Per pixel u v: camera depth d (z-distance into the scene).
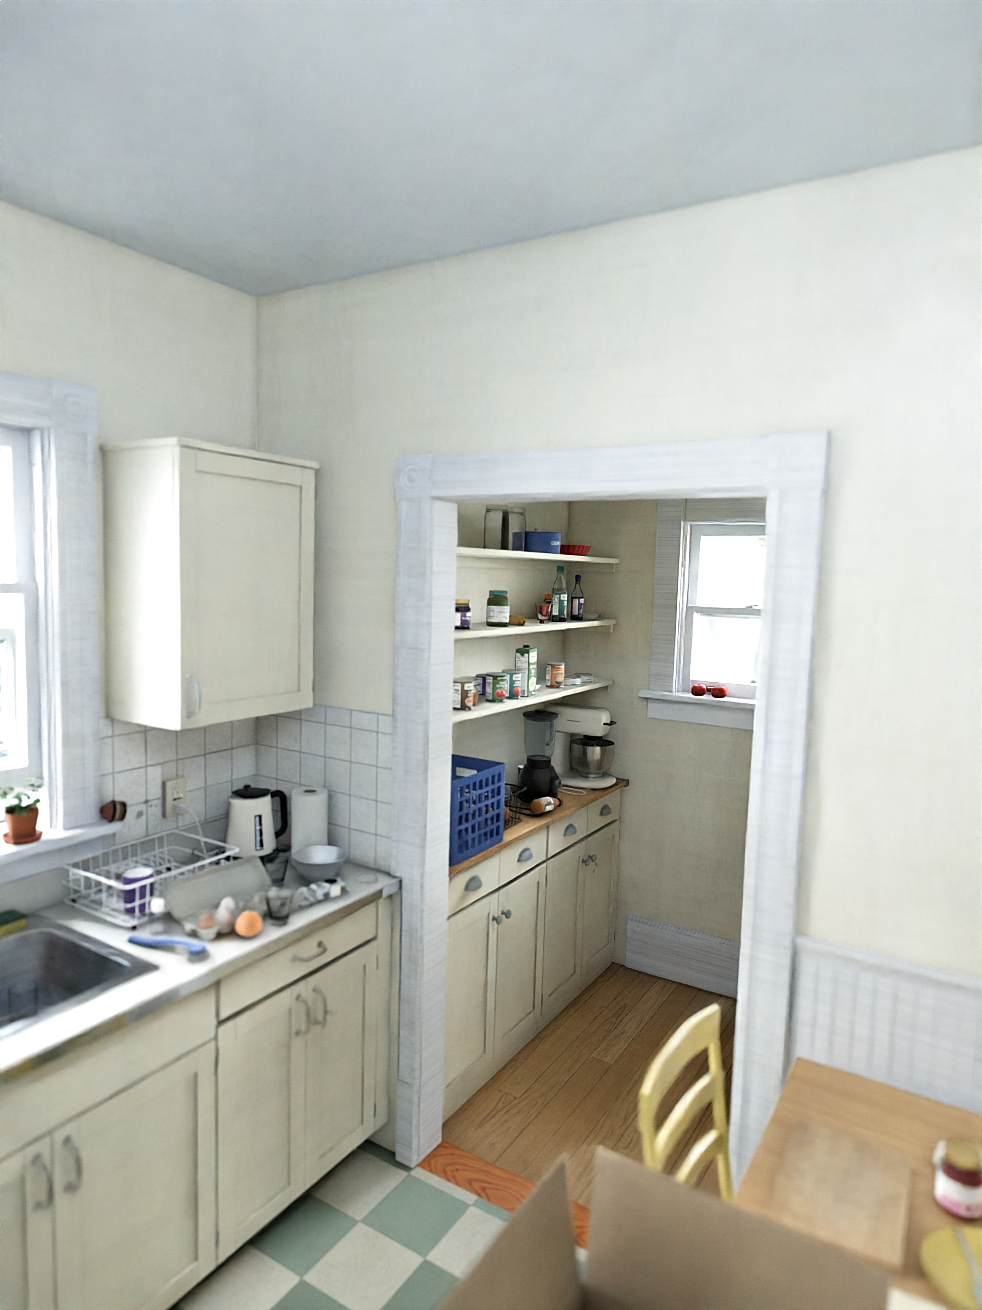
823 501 1.844
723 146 1.680
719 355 1.943
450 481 2.344
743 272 1.902
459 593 3.224
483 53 1.401
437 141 1.693
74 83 1.525
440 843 2.561
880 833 1.828
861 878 1.854
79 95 1.564
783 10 1.274
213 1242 2.056
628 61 1.411
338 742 2.648
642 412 2.051
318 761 2.700
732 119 1.580
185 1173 1.975
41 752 2.261
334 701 2.653
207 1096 2.004
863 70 1.417
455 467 2.332
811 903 1.915
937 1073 1.794
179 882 2.189
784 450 1.858
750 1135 2.009
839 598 1.840
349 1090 2.478
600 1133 2.763
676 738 3.750
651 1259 1.281
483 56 1.409
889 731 1.804
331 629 2.640
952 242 1.683
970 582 1.706
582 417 2.136
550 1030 3.377
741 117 1.572
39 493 2.185
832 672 1.858
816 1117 1.706
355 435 2.536
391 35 1.361
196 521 2.205
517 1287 1.188
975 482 1.690
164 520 2.175
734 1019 3.503
